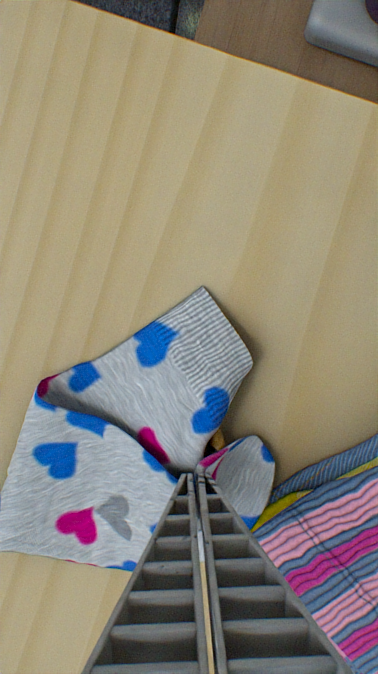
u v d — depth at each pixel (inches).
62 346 8.94
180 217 8.75
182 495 7.67
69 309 8.88
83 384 8.93
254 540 6.36
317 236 8.85
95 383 8.93
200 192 8.72
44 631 9.52
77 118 8.53
